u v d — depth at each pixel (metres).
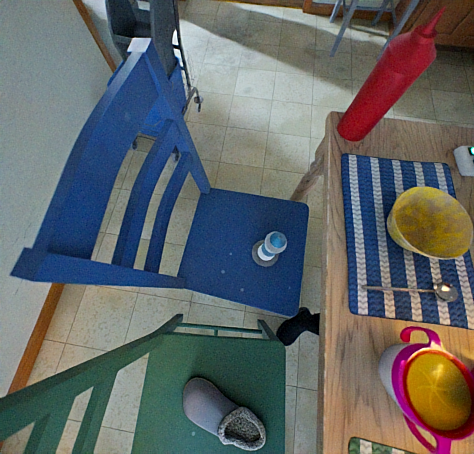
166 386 0.606
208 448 0.563
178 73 1.102
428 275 0.412
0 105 0.739
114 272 0.341
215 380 0.610
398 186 0.472
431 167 0.487
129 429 0.939
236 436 0.553
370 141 0.512
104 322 1.073
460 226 0.389
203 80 1.584
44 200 0.955
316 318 0.812
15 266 0.227
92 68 1.109
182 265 0.712
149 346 0.564
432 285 0.406
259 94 1.541
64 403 0.311
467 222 0.382
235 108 1.501
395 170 0.484
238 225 0.755
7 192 0.802
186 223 1.236
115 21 0.917
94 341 1.047
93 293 1.117
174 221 1.240
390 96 0.390
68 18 0.937
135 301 1.104
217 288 0.689
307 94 1.541
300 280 0.696
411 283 0.407
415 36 0.323
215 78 1.590
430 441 0.335
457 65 1.629
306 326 0.878
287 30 1.756
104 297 1.110
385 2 1.614
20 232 0.872
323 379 0.364
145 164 0.417
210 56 1.663
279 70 1.615
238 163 1.361
